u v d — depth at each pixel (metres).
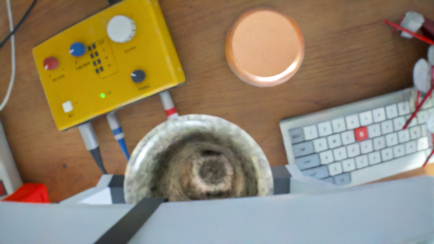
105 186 0.145
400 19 0.422
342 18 0.433
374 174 0.440
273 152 0.475
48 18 0.479
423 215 0.091
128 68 0.424
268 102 0.464
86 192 0.138
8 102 0.512
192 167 0.220
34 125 0.512
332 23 0.436
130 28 0.398
